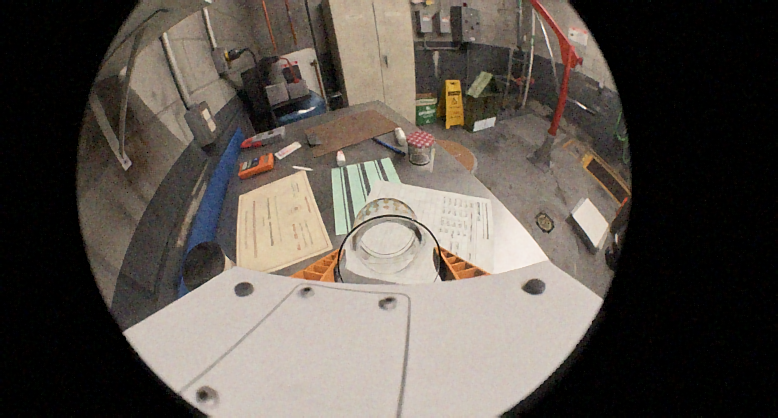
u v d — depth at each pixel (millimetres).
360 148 594
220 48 575
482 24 1844
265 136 723
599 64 796
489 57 2223
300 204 453
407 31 1463
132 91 189
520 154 1721
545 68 1891
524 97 2395
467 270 81
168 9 100
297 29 1535
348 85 1685
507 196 1363
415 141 454
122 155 168
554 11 1069
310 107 1075
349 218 397
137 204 197
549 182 1332
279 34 1512
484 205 357
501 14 1734
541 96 2237
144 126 236
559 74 1661
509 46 2133
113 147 148
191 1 121
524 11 1629
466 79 2368
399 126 659
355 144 616
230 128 716
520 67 2424
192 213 364
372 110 801
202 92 507
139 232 186
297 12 1416
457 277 76
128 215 169
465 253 292
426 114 2349
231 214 462
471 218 342
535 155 1627
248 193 516
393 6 1279
